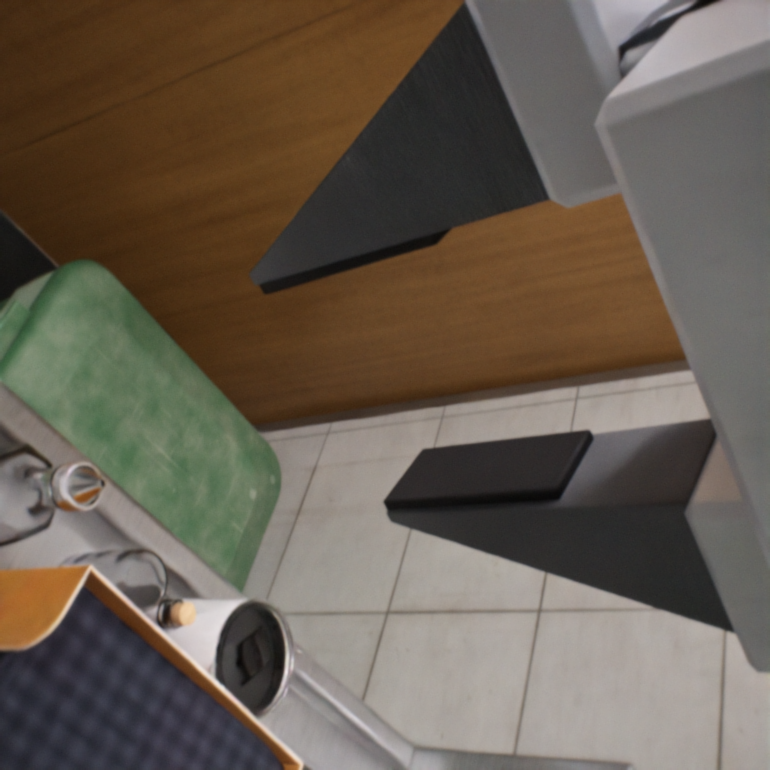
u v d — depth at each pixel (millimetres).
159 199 1172
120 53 1007
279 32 938
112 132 1101
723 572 115
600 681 941
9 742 435
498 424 1249
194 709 523
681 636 929
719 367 76
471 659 1033
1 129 1142
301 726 851
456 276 1153
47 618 452
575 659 970
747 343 74
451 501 140
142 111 1064
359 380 1374
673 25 82
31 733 445
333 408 1449
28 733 444
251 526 1182
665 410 1123
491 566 1102
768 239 68
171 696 512
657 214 71
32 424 626
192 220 1188
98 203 1206
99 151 1131
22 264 1346
